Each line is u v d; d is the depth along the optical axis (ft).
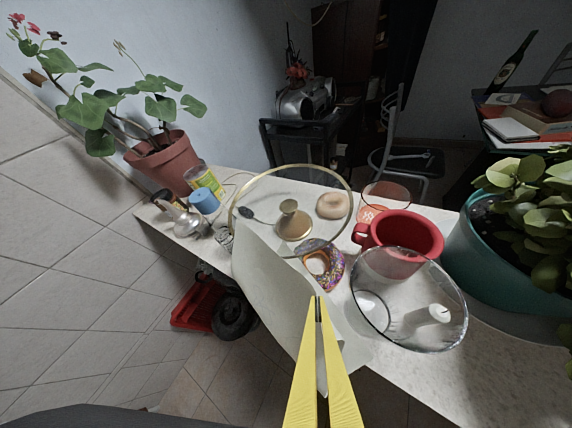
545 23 3.430
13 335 1.359
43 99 1.192
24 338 1.413
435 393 0.619
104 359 1.984
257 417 2.568
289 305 0.657
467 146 5.514
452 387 0.620
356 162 5.767
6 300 1.287
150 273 2.175
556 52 3.605
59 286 1.506
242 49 2.443
